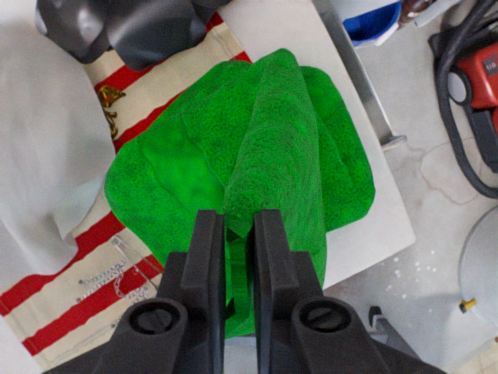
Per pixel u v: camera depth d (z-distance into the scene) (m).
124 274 0.260
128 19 0.208
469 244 1.179
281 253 0.082
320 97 0.234
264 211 0.103
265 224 0.095
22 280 0.259
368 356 0.055
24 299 0.260
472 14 0.888
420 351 1.237
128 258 0.257
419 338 1.233
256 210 0.109
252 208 0.108
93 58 0.223
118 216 0.244
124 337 0.059
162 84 0.251
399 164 1.188
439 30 1.160
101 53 0.220
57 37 0.214
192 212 0.231
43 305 0.261
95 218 0.257
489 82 0.977
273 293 0.070
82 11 0.205
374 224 0.263
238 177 0.120
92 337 0.263
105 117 0.247
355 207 0.228
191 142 0.220
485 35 1.130
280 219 0.098
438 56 1.136
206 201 0.225
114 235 0.256
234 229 0.100
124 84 0.251
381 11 0.995
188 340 0.065
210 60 0.252
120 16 0.207
